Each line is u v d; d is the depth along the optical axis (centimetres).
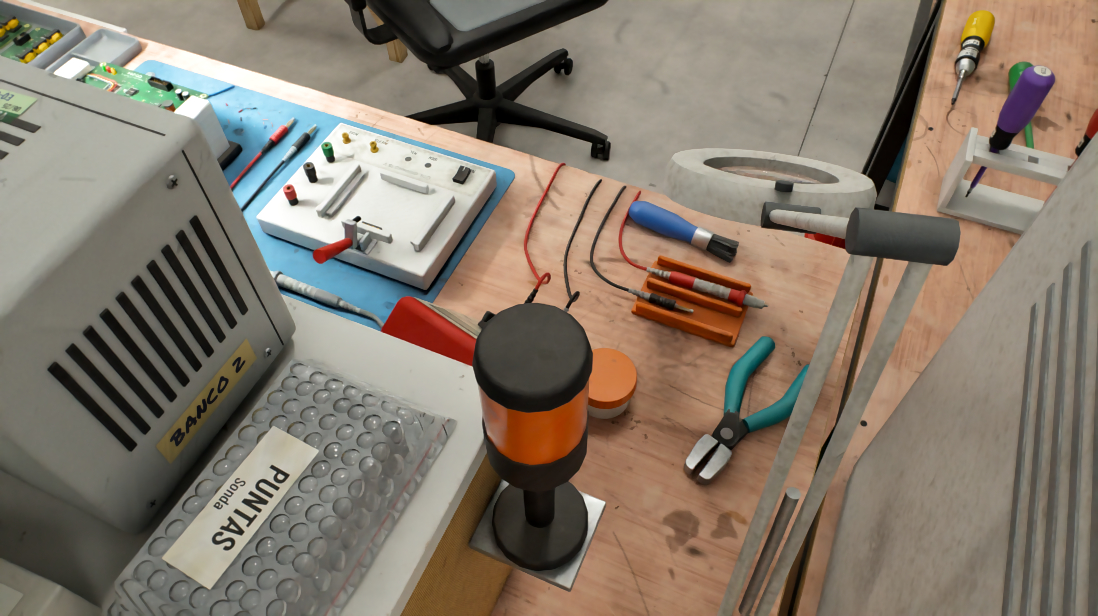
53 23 108.4
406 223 83.6
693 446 71.4
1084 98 107.5
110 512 36.0
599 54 244.1
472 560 50.6
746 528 66.8
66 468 32.4
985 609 33.4
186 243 34.4
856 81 235.4
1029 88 80.9
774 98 231.0
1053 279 39.0
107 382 32.7
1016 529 32.9
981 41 110.7
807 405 35.6
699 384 75.2
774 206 51.6
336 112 99.2
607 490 68.9
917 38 188.6
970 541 37.7
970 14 119.3
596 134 208.2
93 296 30.7
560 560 46.3
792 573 121.6
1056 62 112.2
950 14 119.3
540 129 223.6
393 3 166.5
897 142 160.3
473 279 83.1
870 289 95.0
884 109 227.8
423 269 79.8
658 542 66.1
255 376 43.0
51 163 31.2
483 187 86.8
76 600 34.9
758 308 80.6
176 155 32.3
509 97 217.3
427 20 163.5
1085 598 25.9
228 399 41.3
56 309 29.3
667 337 78.5
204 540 34.8
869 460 66.9
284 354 45.5
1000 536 34.5
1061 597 27.5
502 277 83.2
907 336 84.4
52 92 33.9
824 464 38.4
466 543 47.6
